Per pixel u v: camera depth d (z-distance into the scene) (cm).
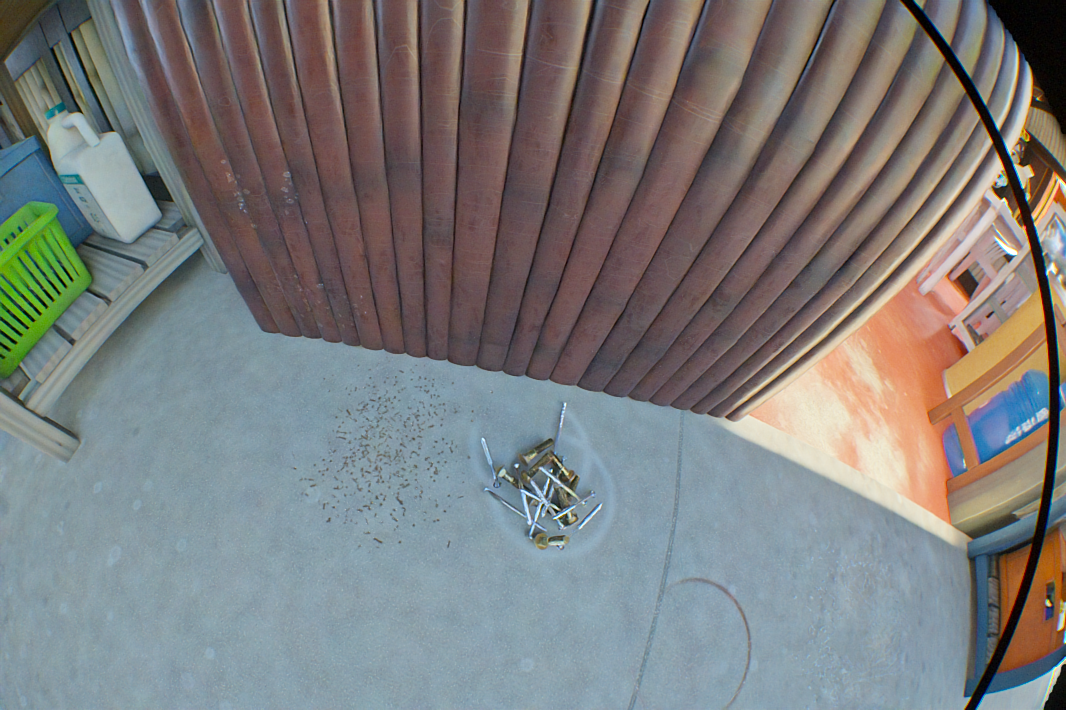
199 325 60.1
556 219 30.6
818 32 9.9
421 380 54.8
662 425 51.8
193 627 34.9
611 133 22.8
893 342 69.5
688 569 40.4
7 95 36.4
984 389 34.9
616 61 17.7
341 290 45.7
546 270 36.1
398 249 38.0
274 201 34.2
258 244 40.5
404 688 33.6
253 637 35.2
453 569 41.0
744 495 45.6
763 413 53.5
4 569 33.0
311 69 21.6
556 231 31.7
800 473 47.3
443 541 42.7
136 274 48.3
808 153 17.3
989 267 64.4
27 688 24.5
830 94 12.8
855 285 24.4
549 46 18.1
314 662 34.5
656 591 39.1
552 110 22.2
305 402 52.2
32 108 53.7
